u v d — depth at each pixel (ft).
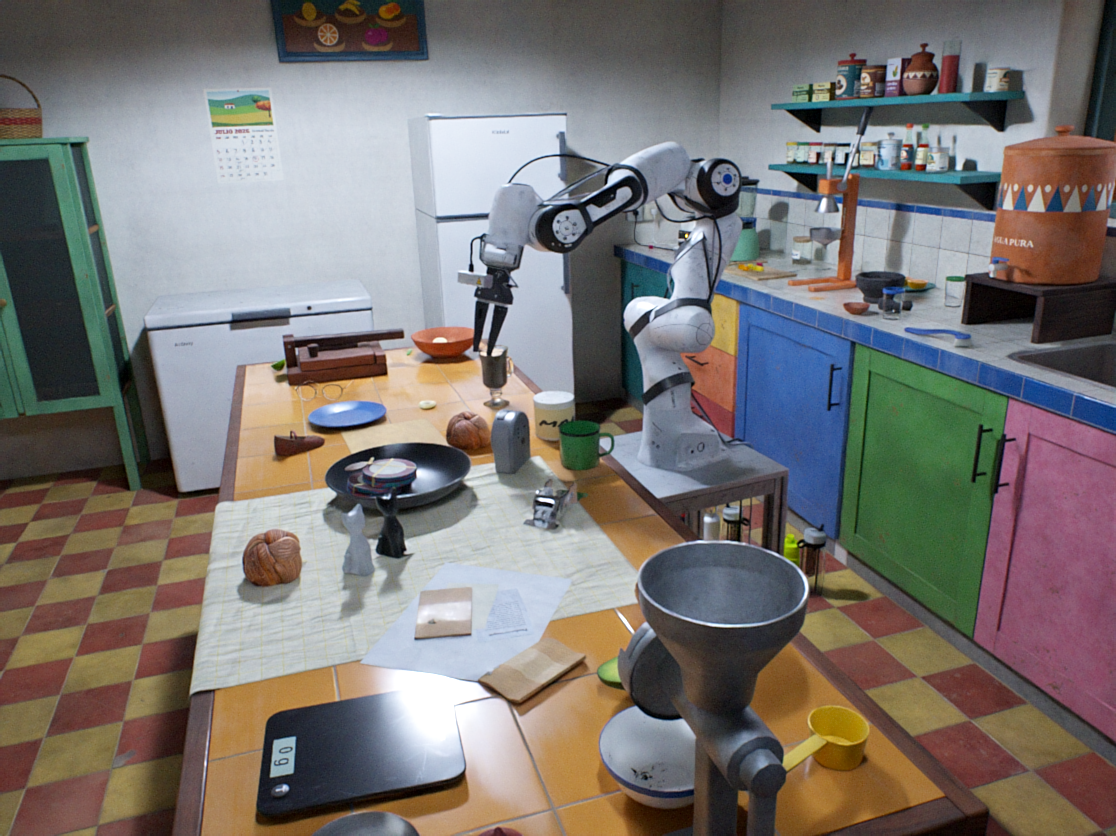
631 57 14.611
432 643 3.836
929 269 10.818
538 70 14.208
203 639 3.923
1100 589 6.735
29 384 12.063
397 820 2.668
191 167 13.083
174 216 13.218
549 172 12.571
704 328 6.081
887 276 10.165
